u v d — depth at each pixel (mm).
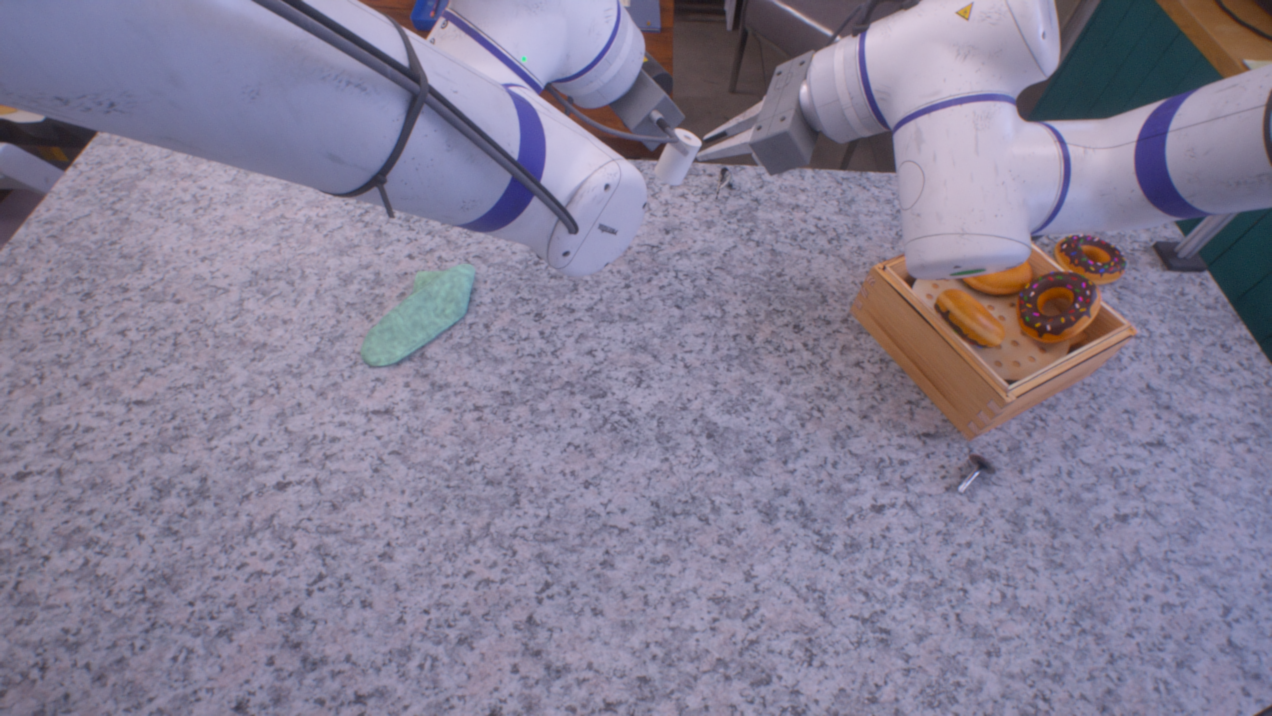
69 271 956
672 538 762
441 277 942
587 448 825
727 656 689
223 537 738
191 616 688
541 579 727
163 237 1004
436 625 694
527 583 724
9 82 220
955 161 539
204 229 1018
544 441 828
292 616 693
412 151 339
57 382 846
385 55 297
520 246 1028
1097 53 1648
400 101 322
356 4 313
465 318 939
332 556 731
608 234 501
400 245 1018
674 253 1035
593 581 729
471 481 792
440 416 843
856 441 849
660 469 813
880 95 592
